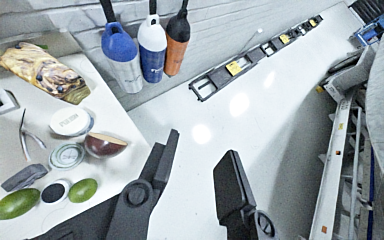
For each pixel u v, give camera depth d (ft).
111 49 1.646
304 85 8.894
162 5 2.001
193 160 4.756
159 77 2.916
